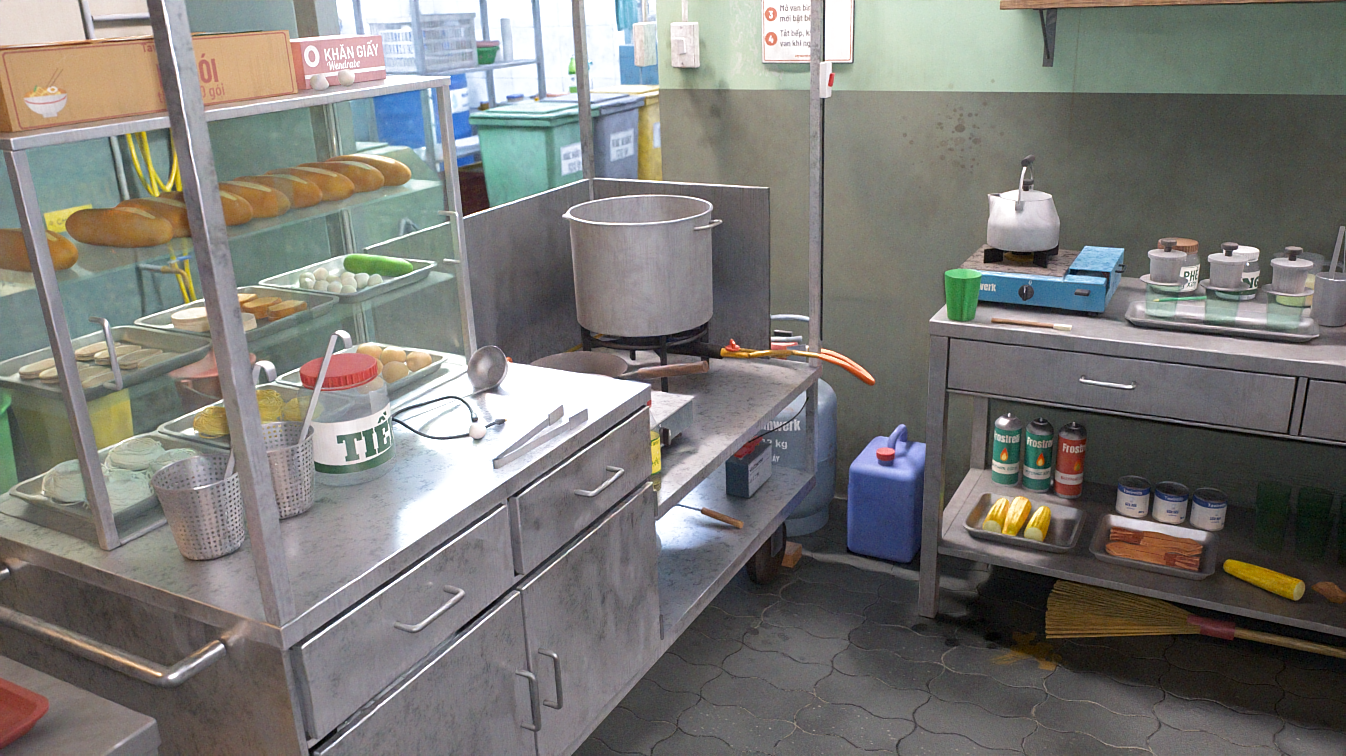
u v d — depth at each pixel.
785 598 2.753
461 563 1.528
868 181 2.916
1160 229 2.607
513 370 2.067
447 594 1.509
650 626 2.083
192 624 1.342
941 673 2.433
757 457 2.750
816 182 2.593
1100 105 2.583
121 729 1.183
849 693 2.378
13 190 1.287
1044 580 2.786
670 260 2.471
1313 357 2.078
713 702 2.367
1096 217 2.668
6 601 1.559
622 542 1.939
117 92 1.428
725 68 3.010
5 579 1.519
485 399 1.926
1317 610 2.258
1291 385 2.097
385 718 1.426
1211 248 2.567
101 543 1.447
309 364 1.610
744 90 3.002
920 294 2.947
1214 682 2.365
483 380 1.999
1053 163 2.676
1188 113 2.500
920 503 2.879
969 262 2.534
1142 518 2.662
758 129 3.019
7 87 1.304
